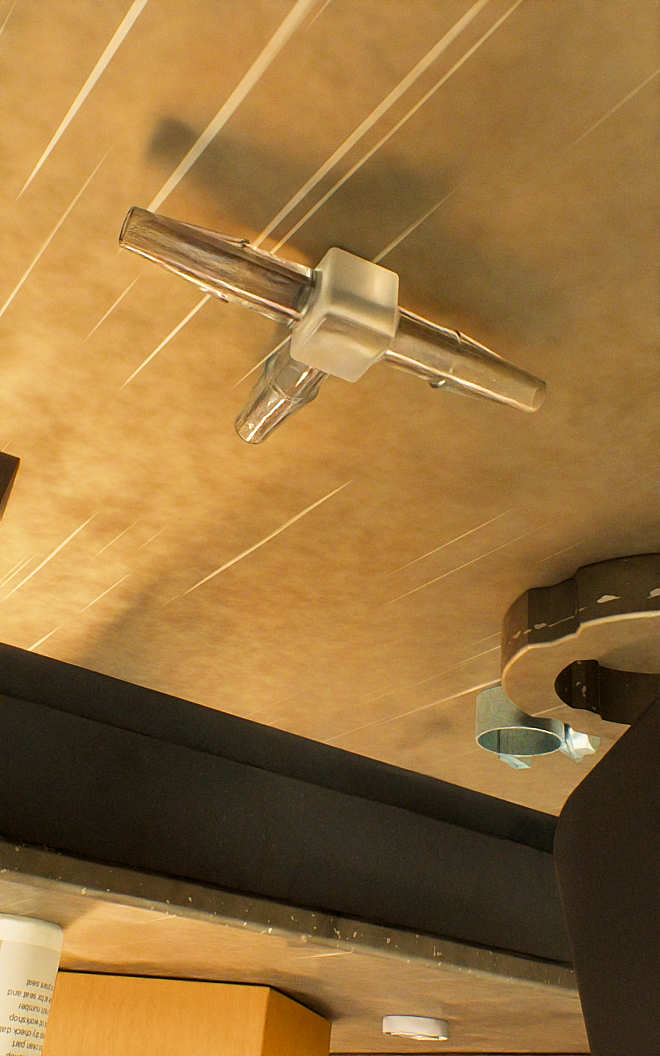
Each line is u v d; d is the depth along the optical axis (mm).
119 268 136
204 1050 434
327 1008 506
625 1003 82
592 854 93
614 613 184
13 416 168
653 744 90
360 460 170
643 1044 79
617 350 141
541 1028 498
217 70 110
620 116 110
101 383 158
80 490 186
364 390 154
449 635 224
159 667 255
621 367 144
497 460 166
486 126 113
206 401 160
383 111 112
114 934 362
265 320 143
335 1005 492
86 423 168
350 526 188
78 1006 453
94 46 108
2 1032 327
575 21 101
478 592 206
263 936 337
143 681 264
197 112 114
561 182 118
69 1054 444
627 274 129
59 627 240
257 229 128
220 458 173
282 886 380
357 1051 731
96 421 167
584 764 289
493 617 215
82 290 141
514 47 104
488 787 315
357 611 218
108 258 135
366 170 119
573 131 112
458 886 426
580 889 93
